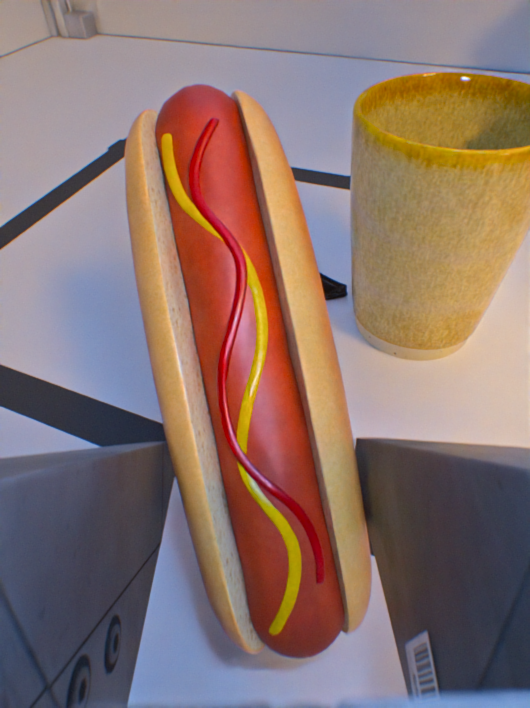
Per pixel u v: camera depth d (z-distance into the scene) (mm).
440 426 218
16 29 633
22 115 486
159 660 159
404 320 222
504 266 204
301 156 405
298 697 151
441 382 235
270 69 558
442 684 72
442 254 189
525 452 69
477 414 222
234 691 153
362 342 255
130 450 94
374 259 209
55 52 631
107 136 445
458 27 519
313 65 563
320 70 551
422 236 186
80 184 383
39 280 300
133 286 294
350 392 233
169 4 620
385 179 180
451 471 67
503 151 159
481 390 231
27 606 52
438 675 73
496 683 56
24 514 52
